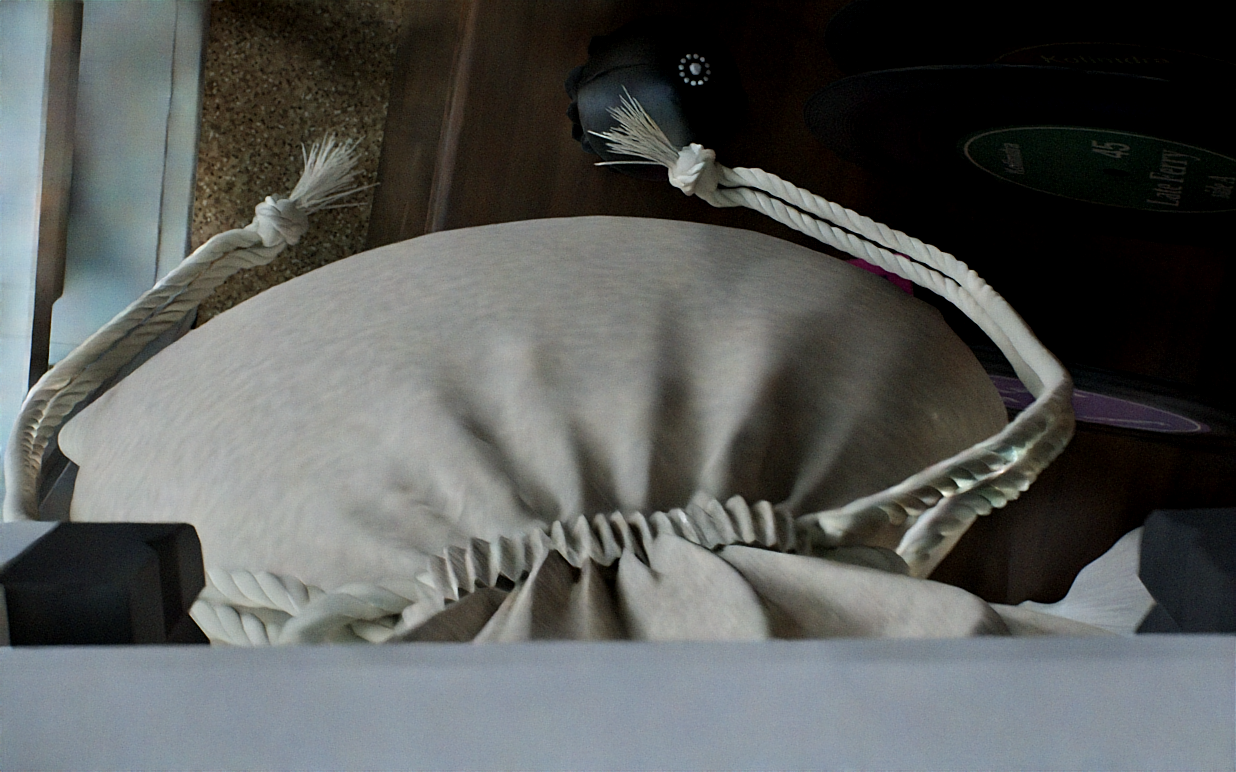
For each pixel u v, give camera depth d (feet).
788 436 0.509
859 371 0.559
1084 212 1.620
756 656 0.226
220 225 4.098
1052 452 0.558
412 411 0.513
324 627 0.430
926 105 1.346
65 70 1.822
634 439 0.488
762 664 0.221
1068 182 1.506
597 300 0.565
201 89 3.635
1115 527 1.831
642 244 0.629
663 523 0.438
